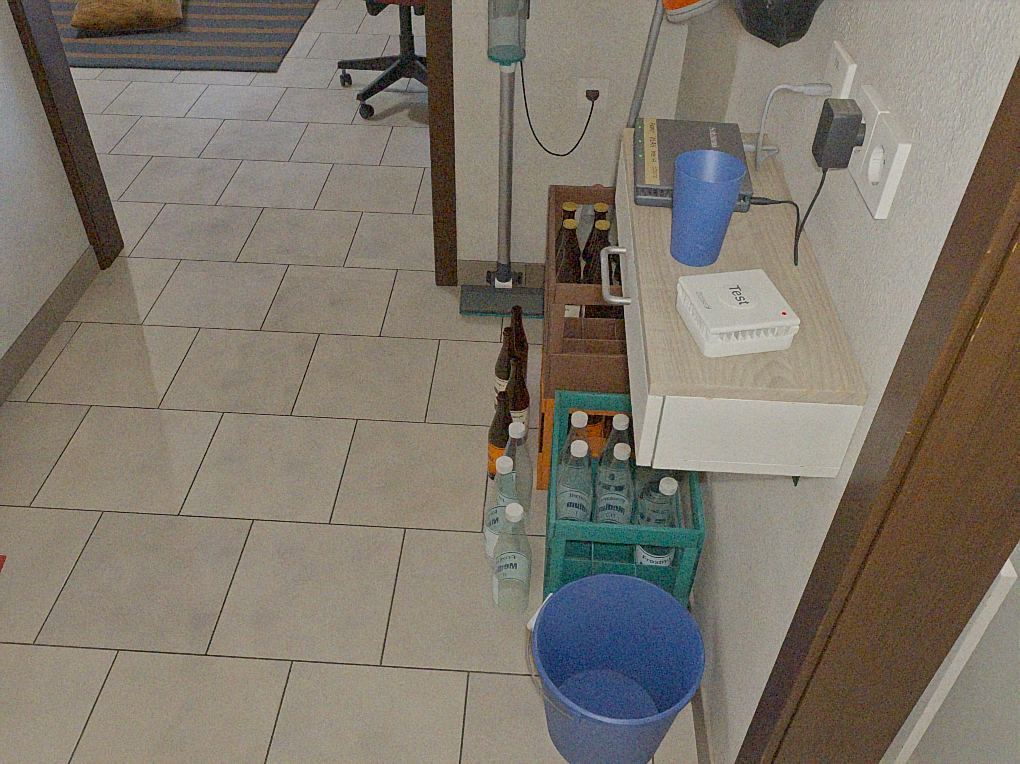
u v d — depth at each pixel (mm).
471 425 2210
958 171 715
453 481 2061
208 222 2934
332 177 3187
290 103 3674
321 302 2598
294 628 1753
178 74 3894
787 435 921
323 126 3511
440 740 1581
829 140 899
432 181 2442
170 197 3057
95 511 1976
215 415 2220
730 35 1639
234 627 1752
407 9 3534
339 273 2716
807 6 1030
